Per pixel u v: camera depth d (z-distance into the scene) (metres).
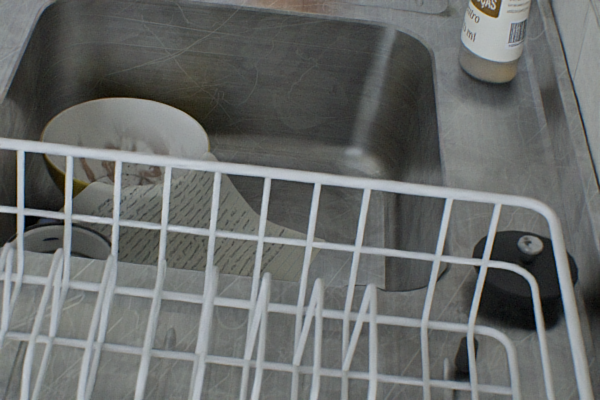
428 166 1.105
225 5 1.235
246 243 1.191
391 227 1.208
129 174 1.250
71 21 1.240
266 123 1.293
